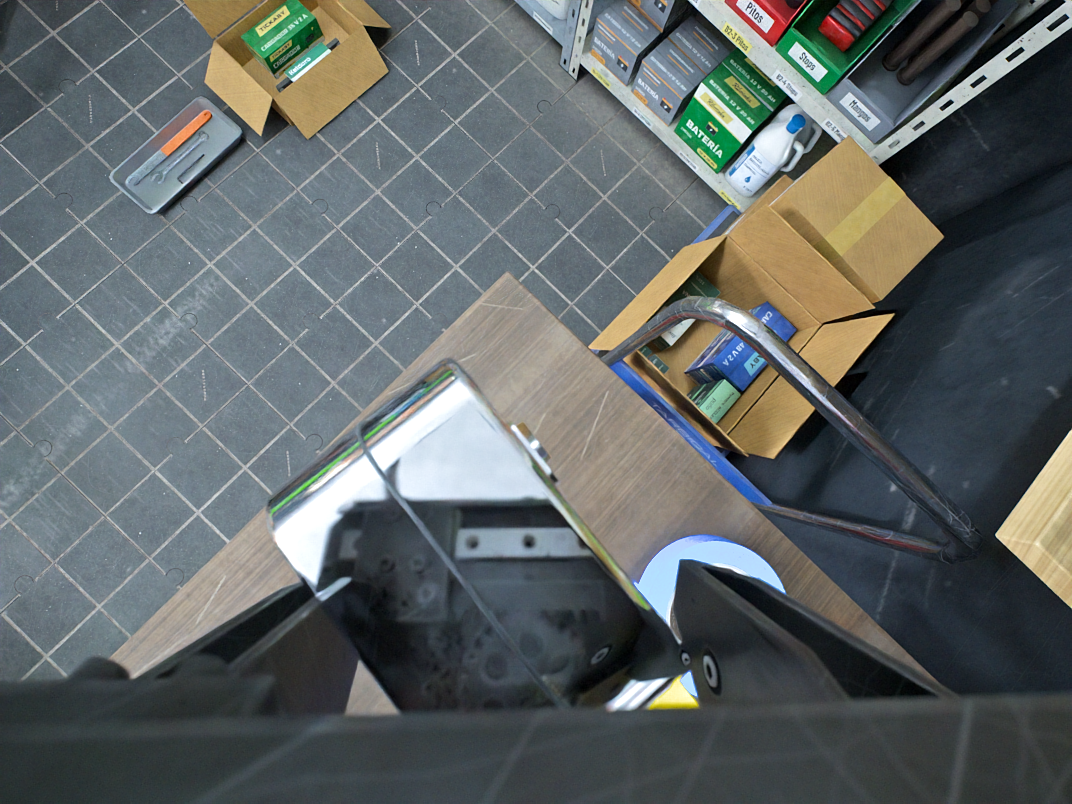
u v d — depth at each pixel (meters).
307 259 1.200
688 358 1.102
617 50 1.165
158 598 1.084
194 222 1.183
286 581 0.301
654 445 0.333
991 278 0.870
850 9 0.879
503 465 0.070
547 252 1.263
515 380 0.328
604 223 1.286
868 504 0.682
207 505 1.115
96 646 1.062
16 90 1.177
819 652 0.070
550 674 0.067
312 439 1.153
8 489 1.079
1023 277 0.798
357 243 1.216
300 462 1.145
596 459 0.328
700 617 0.081
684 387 1.093
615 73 1.226
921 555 0.468
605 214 1.289
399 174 1.247
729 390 0.945
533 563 0.068
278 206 1.209
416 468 0.069
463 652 0.067
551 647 0.067
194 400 1.138
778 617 0.075
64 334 1.126
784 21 0.845
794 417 0.762
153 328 1.147
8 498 1.077
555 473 0.324
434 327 1.211
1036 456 0.533
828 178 0.798
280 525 0.069
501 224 1.259
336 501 0.069
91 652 1.059
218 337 1.159
